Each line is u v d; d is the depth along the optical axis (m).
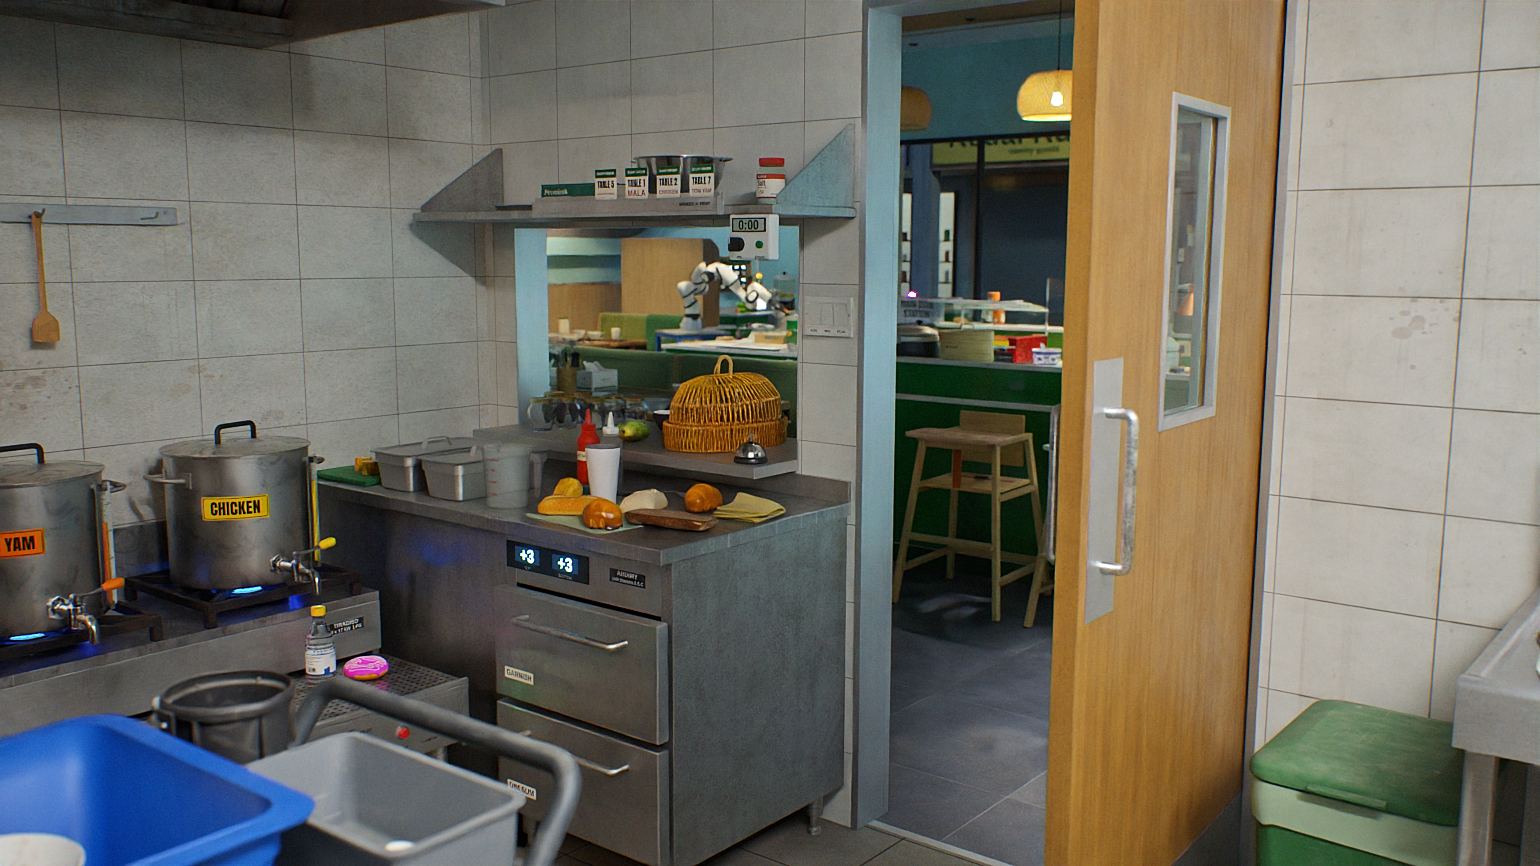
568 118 3.755
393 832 1.357
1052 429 2.019
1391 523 2.479
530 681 3.027
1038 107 8.217
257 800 1.123
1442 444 2.409
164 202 3.253
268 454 3.081
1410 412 2.437
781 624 3.082
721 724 2.940
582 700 2.920
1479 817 1.817
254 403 3.491
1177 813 2.412
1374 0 2.401
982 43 12.354
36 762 1.256
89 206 3.102
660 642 2.760
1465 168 2.338
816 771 3.252
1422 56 2.362
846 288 3.209
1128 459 1.951
